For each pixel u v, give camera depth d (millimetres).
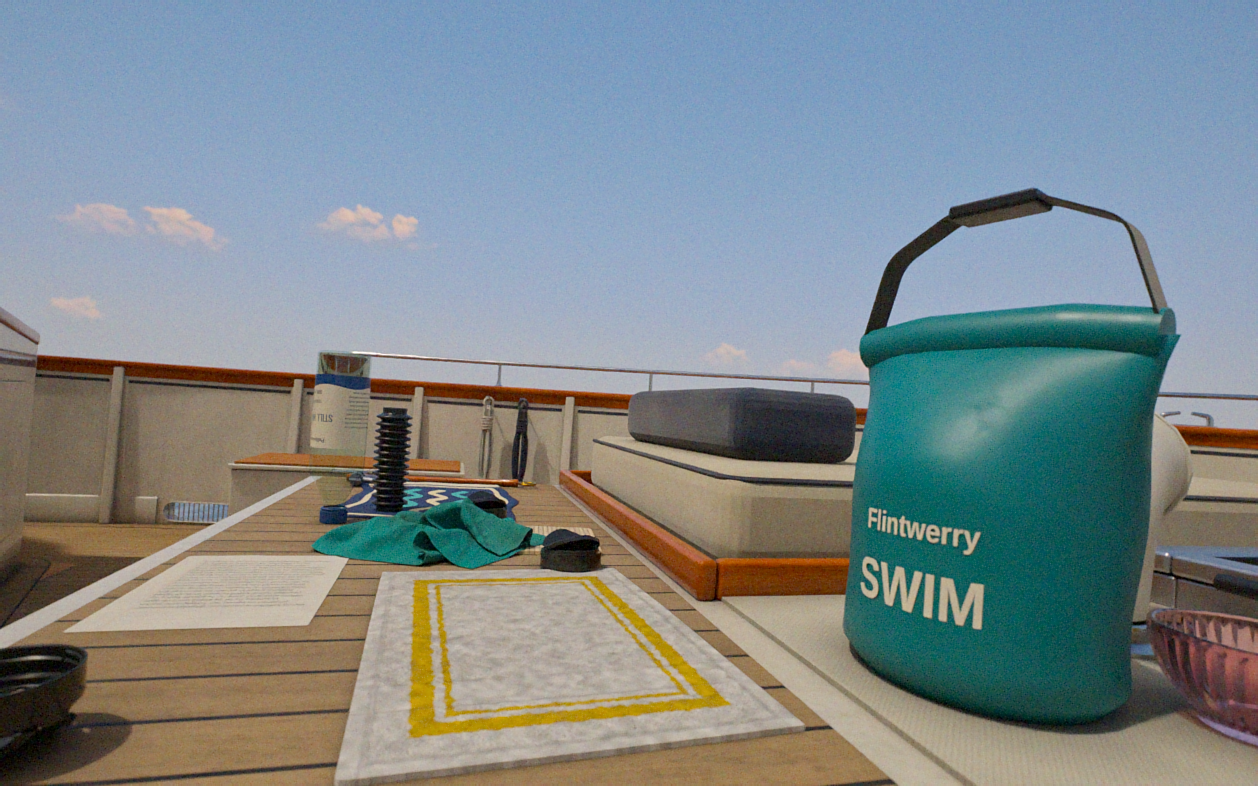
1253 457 2554
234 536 708
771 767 306
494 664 397
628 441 1179
